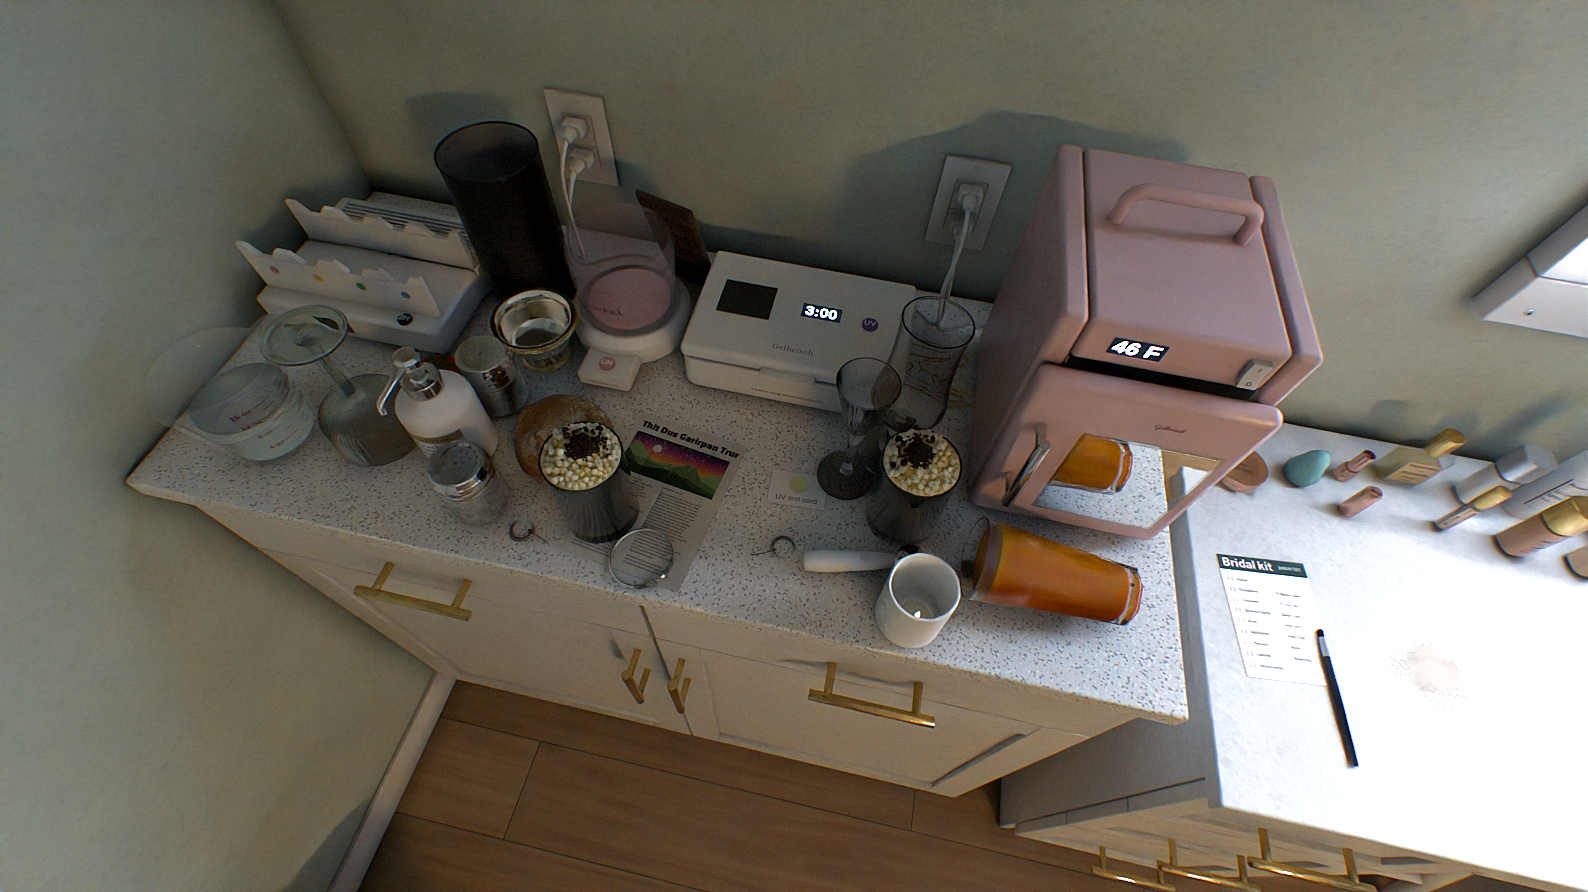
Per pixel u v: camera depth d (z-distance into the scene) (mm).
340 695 1112
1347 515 870
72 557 671
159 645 781
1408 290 761
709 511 704
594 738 1415
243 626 892
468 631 1044
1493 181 649
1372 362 851
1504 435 904
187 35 680
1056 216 578
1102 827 1019
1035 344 561
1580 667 780
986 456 674
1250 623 790
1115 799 930
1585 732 741
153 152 670
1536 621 808
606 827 1330
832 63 688
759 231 883
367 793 1241
